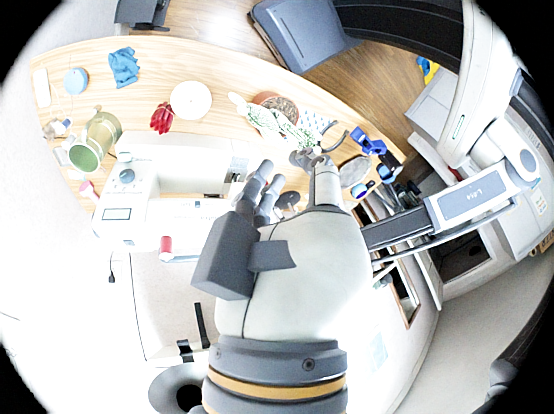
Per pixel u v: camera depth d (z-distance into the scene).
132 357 0.283
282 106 0.316
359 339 0.621
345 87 0.994
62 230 0.286
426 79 0.850
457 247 2.451
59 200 0.271
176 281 0.506
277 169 0.614
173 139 0.336
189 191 0.459
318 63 0.640
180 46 0.194
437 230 0.232
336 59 0.782
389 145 0.648
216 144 0.388
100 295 0.339
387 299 0.867
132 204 0.236
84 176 0.319
